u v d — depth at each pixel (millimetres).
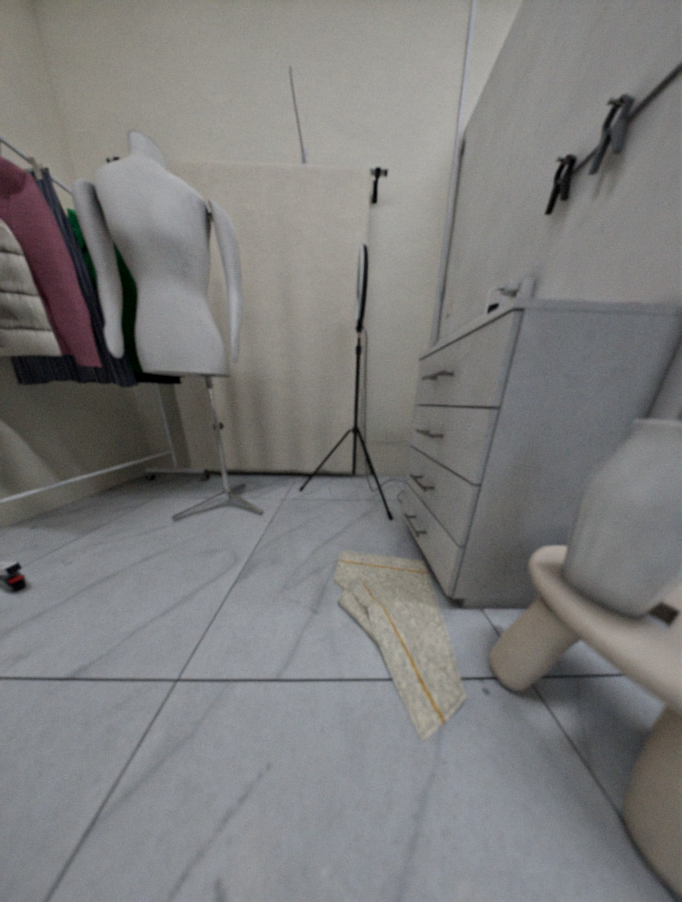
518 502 456
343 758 320
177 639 478
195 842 255
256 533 869
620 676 422
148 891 227
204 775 303
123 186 620
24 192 586
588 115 497
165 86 974
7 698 374
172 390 1404
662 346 361
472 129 961
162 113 1002
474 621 531
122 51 937
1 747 320
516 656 372
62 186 791
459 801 285
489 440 413
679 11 353
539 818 273
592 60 486
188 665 431
